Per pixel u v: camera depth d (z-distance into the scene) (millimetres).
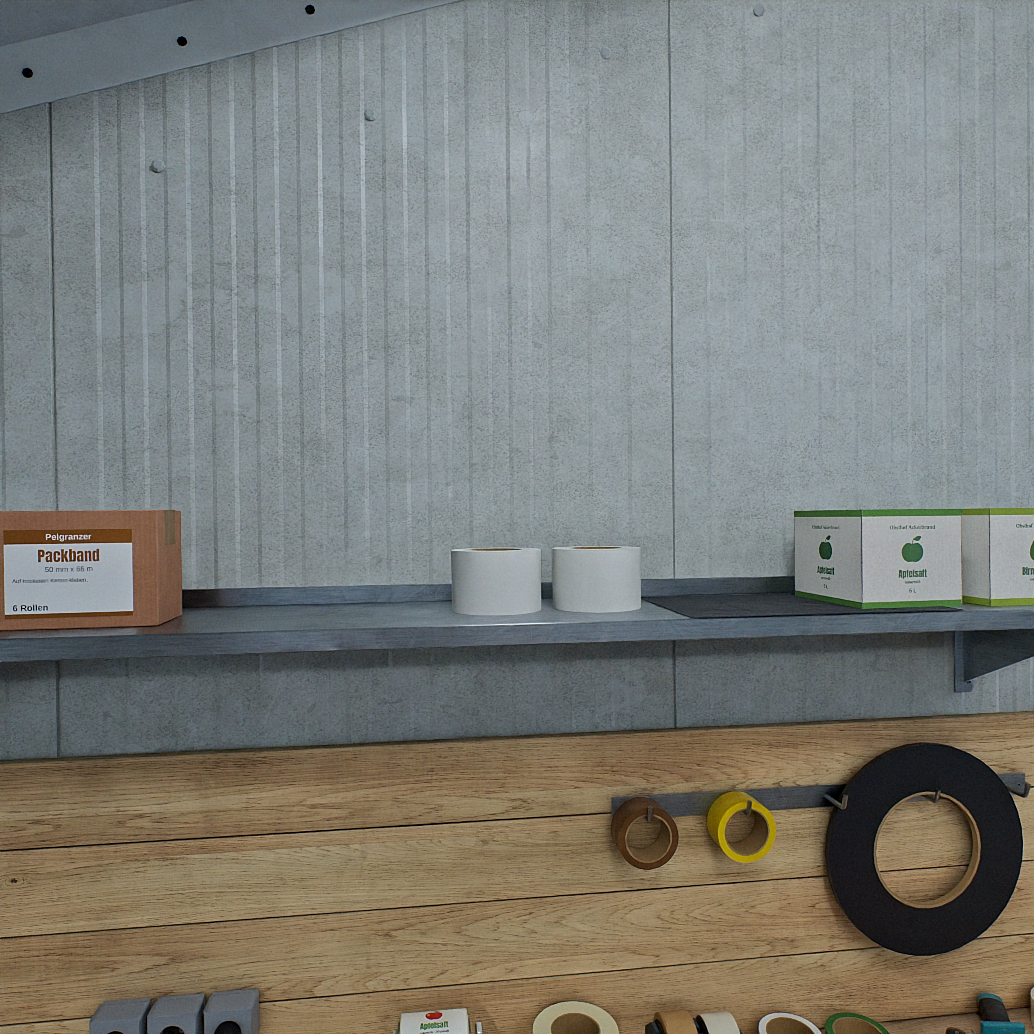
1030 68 1417
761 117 1350
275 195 1244
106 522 996
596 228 1312
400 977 1247
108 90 1211
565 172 1304
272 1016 1221
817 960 1340
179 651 941
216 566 1237
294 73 1248
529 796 1272
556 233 1303
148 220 1220
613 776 1290
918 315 1390
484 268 1288
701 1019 1223
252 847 1215
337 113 1257
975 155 1404
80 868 1183
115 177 1214
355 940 1237
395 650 1274
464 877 1259
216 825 1208
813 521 1224
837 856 1302
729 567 1348
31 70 1191
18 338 1195
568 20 1305
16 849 1175
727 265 1343
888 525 1105
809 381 1364
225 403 1236
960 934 1329
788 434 1361
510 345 1295
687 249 1333
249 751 1217
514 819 1271
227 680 1239
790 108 1357
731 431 1346
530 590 1102
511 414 1296
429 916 1252
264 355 1243
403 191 1270
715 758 1313
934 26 1391
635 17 1318
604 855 1289
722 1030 1172
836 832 1303
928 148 1392
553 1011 1244
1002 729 1382
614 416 1320
